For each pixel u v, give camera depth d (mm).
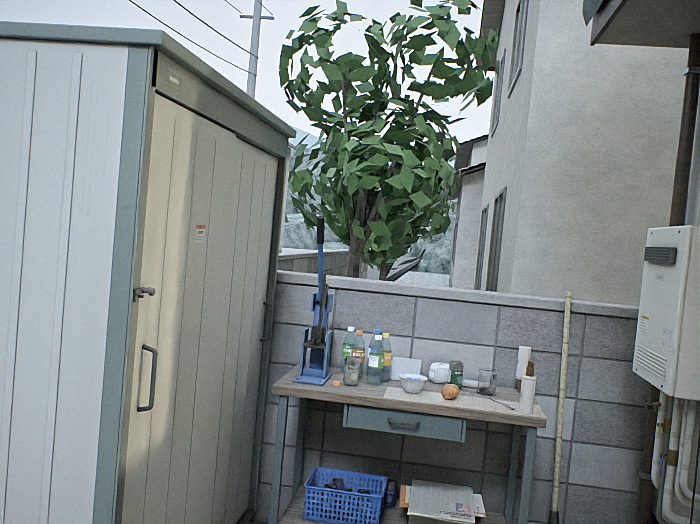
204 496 2599
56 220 1822
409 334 3284
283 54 4992
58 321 1826
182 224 2123
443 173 4763
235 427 3020
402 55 5118
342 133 4961
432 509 2878
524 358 3102
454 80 4999
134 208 1790
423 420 2757
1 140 1836
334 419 3347
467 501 3000
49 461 1842
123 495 1864
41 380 1842
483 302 3221
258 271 3146
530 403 2716
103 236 1805
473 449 3258
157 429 2085
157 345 2020
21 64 1821
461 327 3248
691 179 3071
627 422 3158
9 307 1848
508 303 3203
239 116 2535
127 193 1792
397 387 2996
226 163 2478
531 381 2710
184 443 2329
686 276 2374
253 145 2904
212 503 2795
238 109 2515
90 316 1817
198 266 2297
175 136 2002
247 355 3100
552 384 3199
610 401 3164
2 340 1854
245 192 2829
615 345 3154
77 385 1828
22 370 1849
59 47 1805
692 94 2991
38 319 1838
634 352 2847
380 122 4986
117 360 1810
